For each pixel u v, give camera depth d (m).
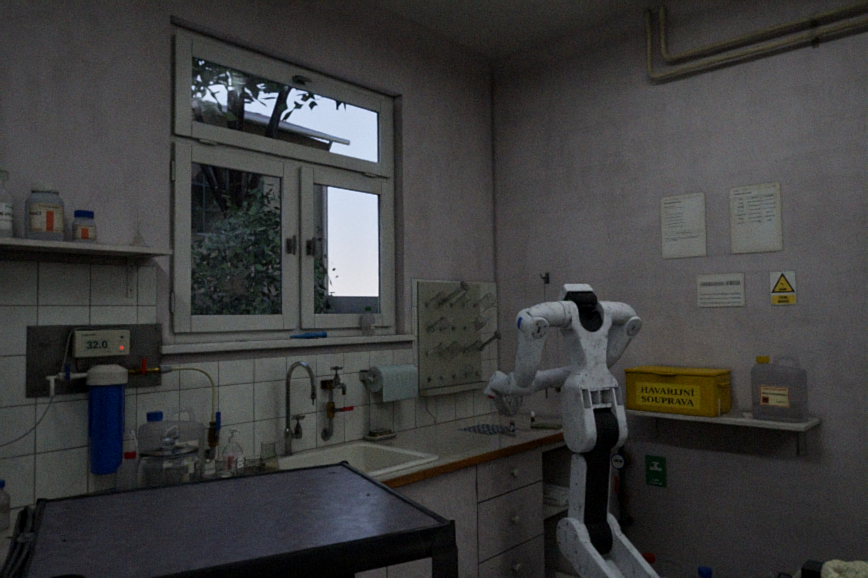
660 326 3.114
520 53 3.639
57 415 2.047
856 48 2.598
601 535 2.451
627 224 3.241
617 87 3.297
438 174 3.458
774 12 2.807
